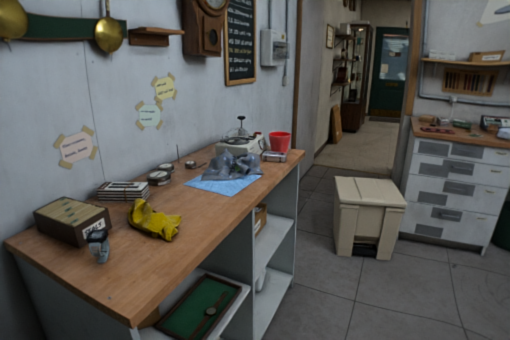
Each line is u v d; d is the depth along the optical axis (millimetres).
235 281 1155
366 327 1465
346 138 5146
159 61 1176
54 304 710
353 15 5507
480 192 1816
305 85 2963
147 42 1086
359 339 1395
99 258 660
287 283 1664
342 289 1743
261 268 1226
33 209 794
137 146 1138
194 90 1410
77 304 625
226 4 1356
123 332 558
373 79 6881
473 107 2176
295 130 2920
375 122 6463
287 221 1581
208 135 1575
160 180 1053
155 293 565
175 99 1297
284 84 2493
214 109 1592
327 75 4062
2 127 686
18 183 744
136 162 1146
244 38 1763
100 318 588
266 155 1301
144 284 588
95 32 857
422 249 2084
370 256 2036
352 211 1901
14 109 706
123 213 869
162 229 749
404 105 2644
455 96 2208
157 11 1118
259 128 2189
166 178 1067
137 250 697
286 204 1591
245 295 1097
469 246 2008
